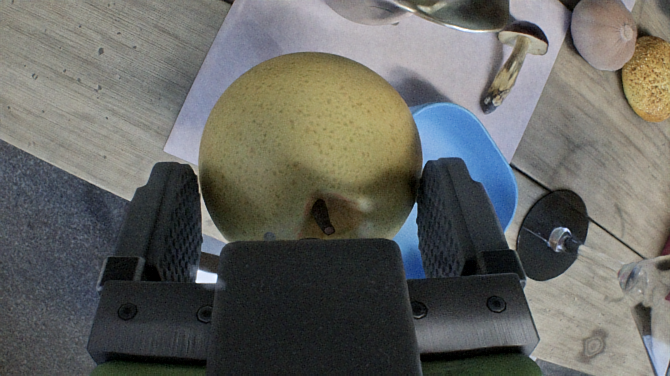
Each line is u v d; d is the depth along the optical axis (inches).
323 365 2.67
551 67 12.76
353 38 11.14
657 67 12.39
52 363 46.29
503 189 11.68
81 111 9.92
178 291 4.06
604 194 14.53
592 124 13.70
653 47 12.51
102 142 10.22
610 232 15.15
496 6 7.67
